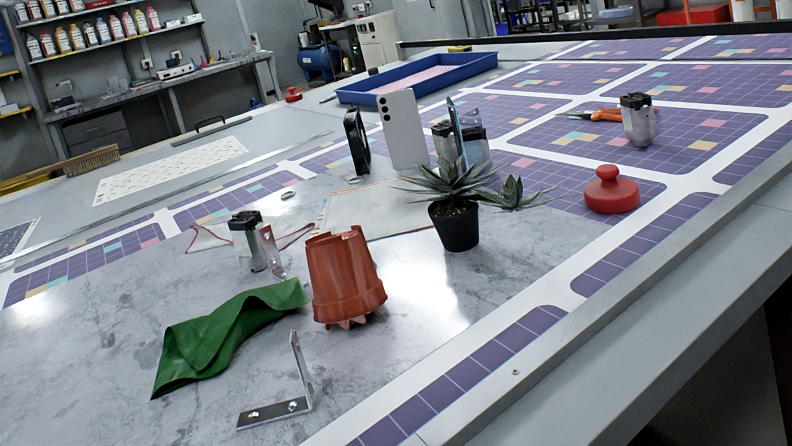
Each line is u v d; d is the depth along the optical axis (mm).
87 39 4657
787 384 685
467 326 548
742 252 556
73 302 828
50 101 4462
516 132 1101
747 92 995
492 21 5370
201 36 5355
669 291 525
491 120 1225
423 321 574
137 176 1532
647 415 426
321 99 2006
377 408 471
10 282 977
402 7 5837
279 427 476
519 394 444
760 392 1086
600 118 1039
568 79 1407
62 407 582
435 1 5306
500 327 535
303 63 8433
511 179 671
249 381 547
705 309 491
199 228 980
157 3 5165
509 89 1459
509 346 506
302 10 9017
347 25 6801
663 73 1246
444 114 1375
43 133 4688
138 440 504
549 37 1669
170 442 492
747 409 1057
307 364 551
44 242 1148
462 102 1448
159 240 999
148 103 5132
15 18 4538
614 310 506
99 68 4914
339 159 1221
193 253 900
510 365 464
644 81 1222
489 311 563
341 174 1113
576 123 1063
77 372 639
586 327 487
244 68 5608
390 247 754
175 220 1087
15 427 570
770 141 781
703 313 486
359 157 1067
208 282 784
